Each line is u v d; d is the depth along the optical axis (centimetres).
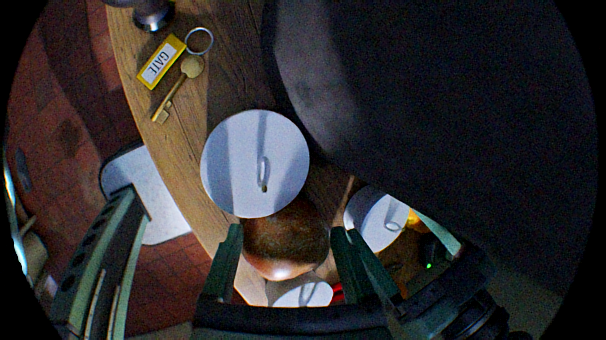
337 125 12.7
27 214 55.0
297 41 12.0
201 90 17.9
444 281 14.8
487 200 5.5
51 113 58.9
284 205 19.2
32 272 39.8
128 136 84.9
